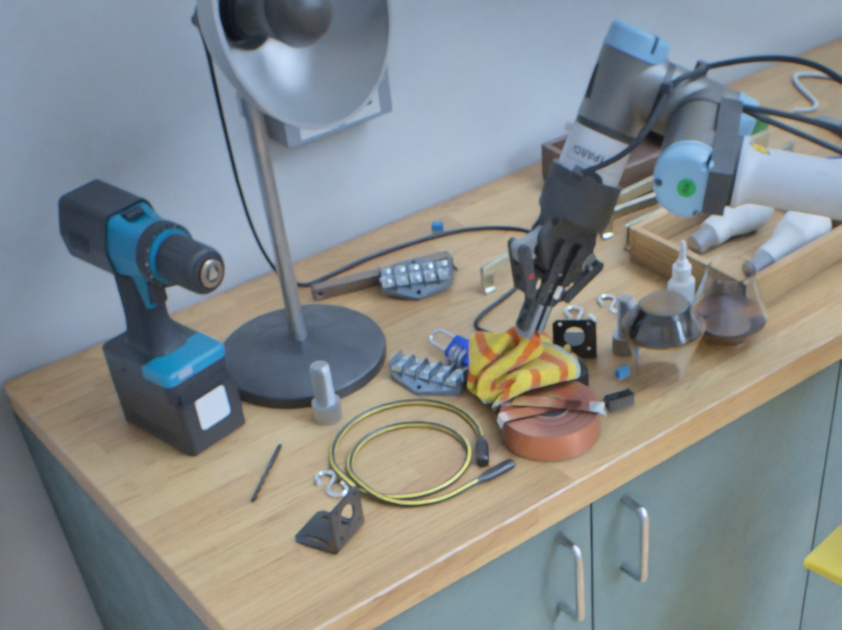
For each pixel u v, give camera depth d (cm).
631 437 129.0
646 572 138.2
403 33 149.3
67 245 119.9
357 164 155.0
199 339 127.1
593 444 128.0
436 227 159.2
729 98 116.1
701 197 111.3
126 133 134.2
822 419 152.7
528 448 126.0
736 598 163.3
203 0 102.6
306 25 107.0
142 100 133.4
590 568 137.6
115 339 127.6
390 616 116.8
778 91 186.4
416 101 155.6
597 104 118.8
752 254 152.8
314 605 113.3
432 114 158.2
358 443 128.9
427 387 135.1
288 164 148.8
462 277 152.3
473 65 158.2
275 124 142.4
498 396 130.7
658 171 110.6
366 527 120.6
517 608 132.7
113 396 137.3
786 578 169.4
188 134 138.7
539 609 135.5
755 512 154.4
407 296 148.7
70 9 123.9
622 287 149.5
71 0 123.5
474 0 153.2
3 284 134.4
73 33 125.3
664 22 174.9
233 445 130.4
